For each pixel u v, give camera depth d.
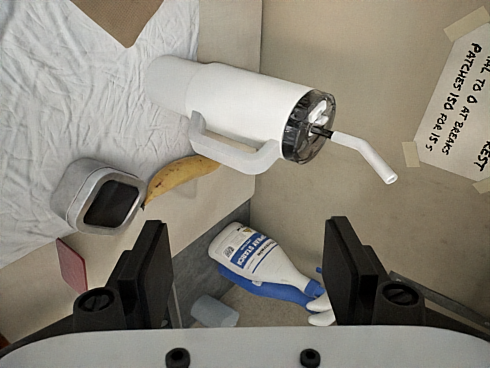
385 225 0.667
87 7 0.353
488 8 0.418
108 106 0.426
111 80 0.415
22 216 0.401
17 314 0.454
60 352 0.070
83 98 0.398
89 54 0.381
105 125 0.433
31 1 0.319
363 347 0.069
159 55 0.451
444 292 0.667
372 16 0.496
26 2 0.317
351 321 0.117
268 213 0.852
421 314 0.096
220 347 0.070
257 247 0.751
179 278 0.745
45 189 0.409
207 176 0.642
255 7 0.550
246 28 0.555
